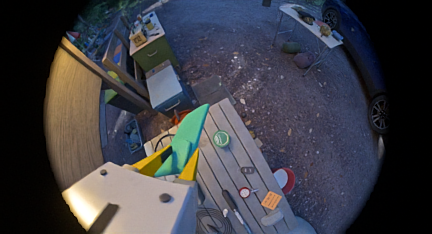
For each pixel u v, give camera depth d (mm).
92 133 403
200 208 493
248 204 486
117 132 1474
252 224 443
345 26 1080
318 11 2275
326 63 1477
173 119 1168
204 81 1532
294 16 948
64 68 249
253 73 1514
